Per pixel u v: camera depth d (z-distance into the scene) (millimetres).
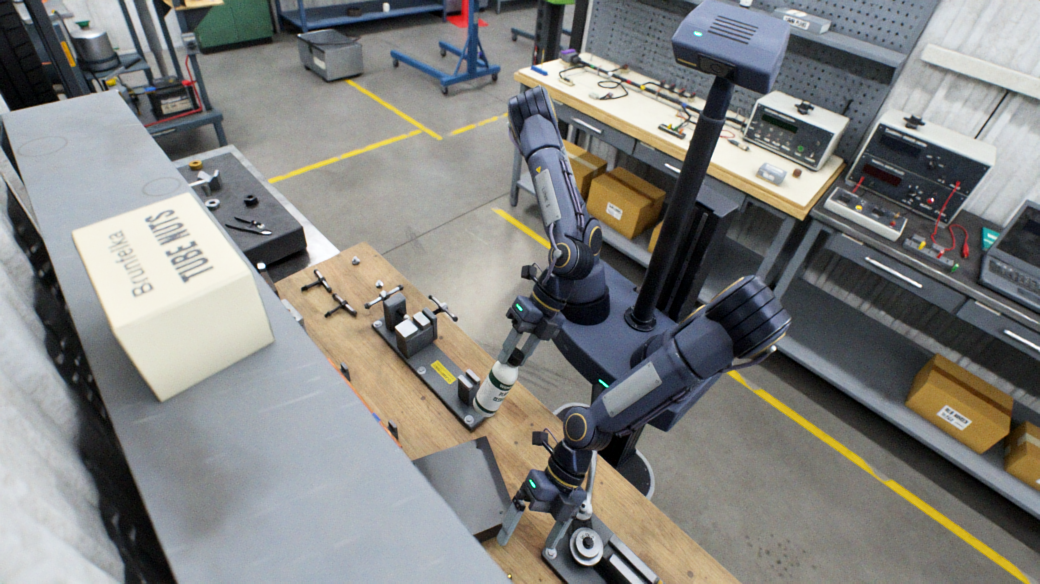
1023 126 1883
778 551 1823
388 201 3275
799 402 2372
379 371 1146
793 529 1893
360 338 1213
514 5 7754
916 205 2024
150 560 503
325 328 1224
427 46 5771
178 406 409
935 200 1967
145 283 387
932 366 2122
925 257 1774
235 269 411
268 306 505
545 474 799
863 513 1969
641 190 2893
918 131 1949
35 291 594
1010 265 1762
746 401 2344
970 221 2046
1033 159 1901
